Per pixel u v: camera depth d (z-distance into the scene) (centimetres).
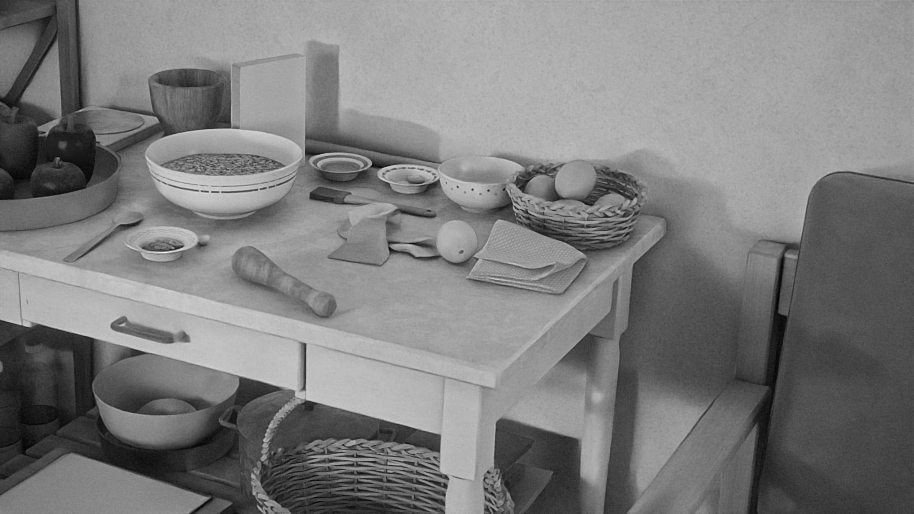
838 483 230.8
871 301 225.4
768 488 236.2
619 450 272.1
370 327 210.0
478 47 260.1
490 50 259.3
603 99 253.4
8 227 236.4
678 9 243.6
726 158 247.6
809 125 240.4
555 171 253.5
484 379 200.8
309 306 213.4
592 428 263.1
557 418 275.5
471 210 253.1
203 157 254.5
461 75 263.0
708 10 241.6
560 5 251.7
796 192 244.5
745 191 248.0
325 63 273.5
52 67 299.4
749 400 242.5
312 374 218.8
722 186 249.3
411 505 260.1
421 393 212.0
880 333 225.6
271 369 220.6
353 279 225.1
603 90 253.0
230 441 290.2
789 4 236.0
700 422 235.0
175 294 218.3
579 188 240.9
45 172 242.0
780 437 234.4
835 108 237.8
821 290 228.1
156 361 300.8
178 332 225.8
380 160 270.6
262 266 219.2
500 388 215.8
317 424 271.4
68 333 318.6
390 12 265.1
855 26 232.8
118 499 268.8
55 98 301.4
